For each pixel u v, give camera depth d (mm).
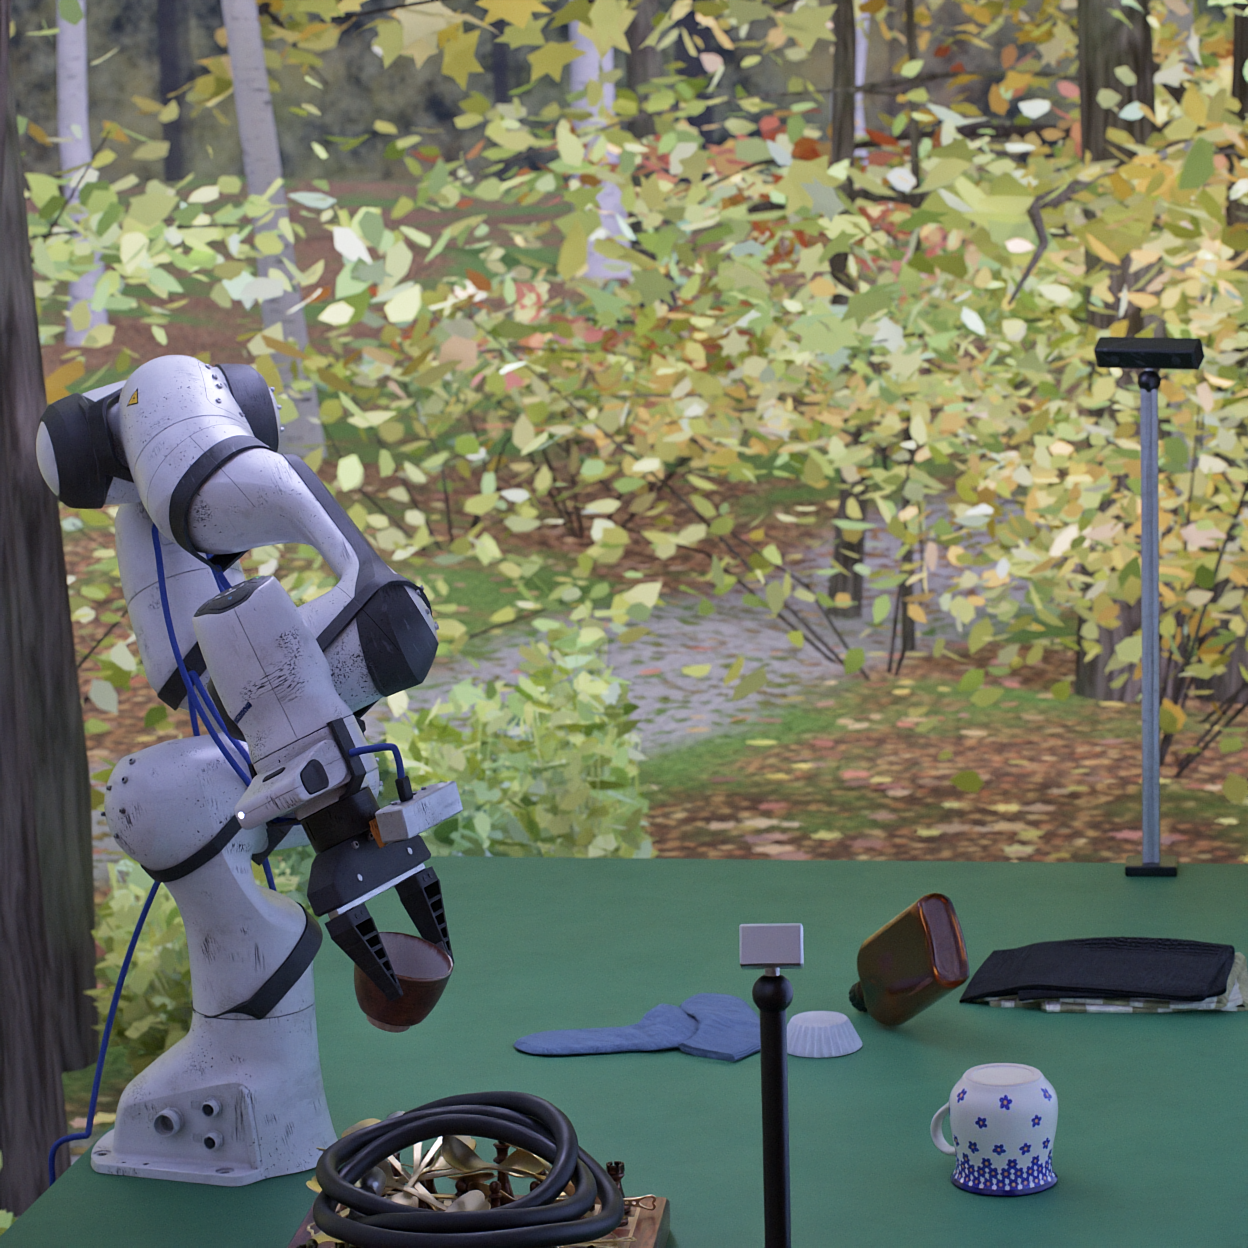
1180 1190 2966
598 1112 3239
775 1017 2317
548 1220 2659
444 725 6839
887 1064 3361
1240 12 9002
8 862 5728
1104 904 3946
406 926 3948
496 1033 3509
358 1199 2698
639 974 3715
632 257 7048
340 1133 3199
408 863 2742
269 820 2684
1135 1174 3012
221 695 2709
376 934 2679
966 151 6762
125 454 2989
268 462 2903
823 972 3699
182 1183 3070
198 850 3023
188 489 2894
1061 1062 3348
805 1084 3305
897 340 9837
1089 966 3592
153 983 6548
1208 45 11118
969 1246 2847
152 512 2932
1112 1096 3235
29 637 6470
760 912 3962
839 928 3879
